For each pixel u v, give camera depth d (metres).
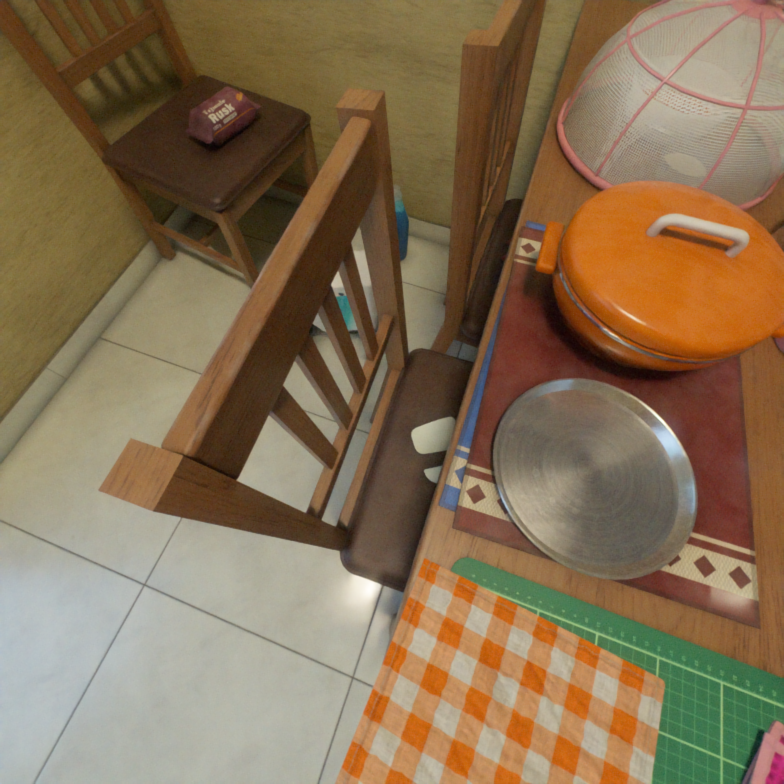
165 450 0.216
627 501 0.356
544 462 0.370
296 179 1.473
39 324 1.112
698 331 0.321
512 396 0.402
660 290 0.330
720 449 0.381
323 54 1.053
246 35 1.079
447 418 0.696
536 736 0.289
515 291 0.458
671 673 0.307
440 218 1.399
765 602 0.331
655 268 0.338
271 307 0.267
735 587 0.331
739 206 0.509
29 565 1.018
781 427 0.397
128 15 0.974
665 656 0.311
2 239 0.961
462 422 0.395
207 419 0.232
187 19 1.097
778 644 0.318
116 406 1.204
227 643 0.952
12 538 1.044
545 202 0.526
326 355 1.287
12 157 0.927
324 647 0.951
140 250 1.354
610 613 0.323
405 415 0.719
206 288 1.395
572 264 0.360
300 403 1.216
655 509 0.353
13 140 0.918
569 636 0.315
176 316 1.344
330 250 0.344
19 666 0.928
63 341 1.197
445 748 0.285
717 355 0.330
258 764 0.859
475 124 0.462
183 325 1.329
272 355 0.290
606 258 0.347
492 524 0.350
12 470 1.119
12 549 1.033
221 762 0.860
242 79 1.197
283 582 1.008
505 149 0.800
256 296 0.267
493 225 0.972
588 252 0.354
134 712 0.894
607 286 0.339
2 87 0.869
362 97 0.354
